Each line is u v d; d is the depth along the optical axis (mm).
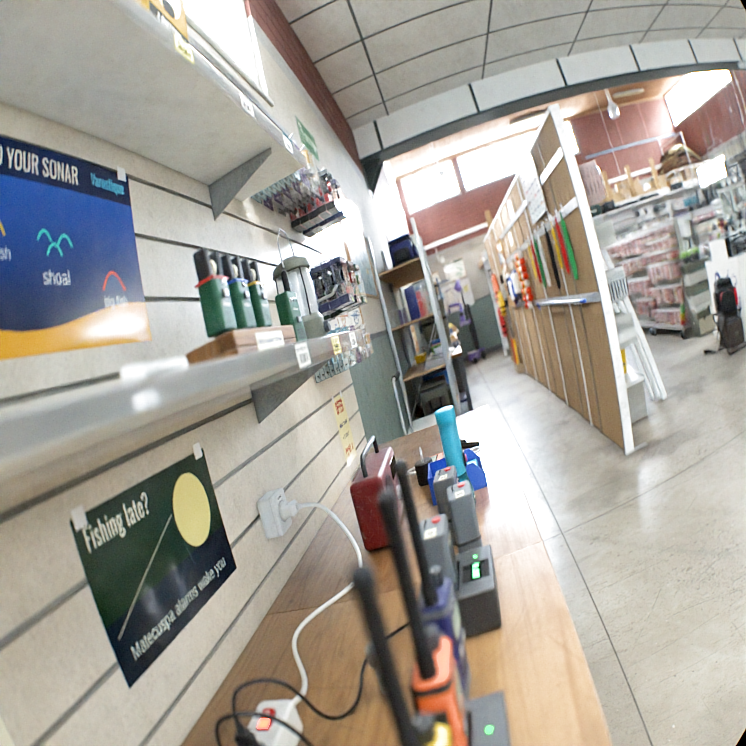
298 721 484
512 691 429
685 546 1630
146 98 591
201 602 653
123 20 411
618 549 1974
